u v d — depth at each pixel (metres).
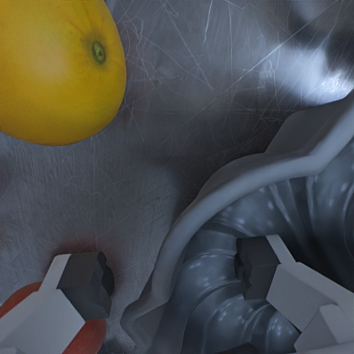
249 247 0.071
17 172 0.132
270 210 0.151
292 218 0.150
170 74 0.106
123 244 0.171
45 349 0.057
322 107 0.061
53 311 0.057
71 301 0.062
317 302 0.059
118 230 0.163
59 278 0.060
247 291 0.073
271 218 0.154
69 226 0.159
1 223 0.154
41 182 0.137
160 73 0.105
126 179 0.139
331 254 0.136
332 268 0.131
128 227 0.162
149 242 0.171
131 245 0.172
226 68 0.105
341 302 0.054
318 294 0.057
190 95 0.112
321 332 0.052
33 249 0.170
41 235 0.162
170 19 0.092
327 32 0.097
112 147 0.127
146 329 0.092
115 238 0.167
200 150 0.130
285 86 0.111
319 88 0.112
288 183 0.143
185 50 0.100
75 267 0.063
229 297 0.206
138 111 0.116
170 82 0.108
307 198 0.143
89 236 0.165
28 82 0.058
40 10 0.051
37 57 0.055
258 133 0.126
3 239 0.162
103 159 0.131
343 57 0.103
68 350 0.147
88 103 0.072
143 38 0.096
